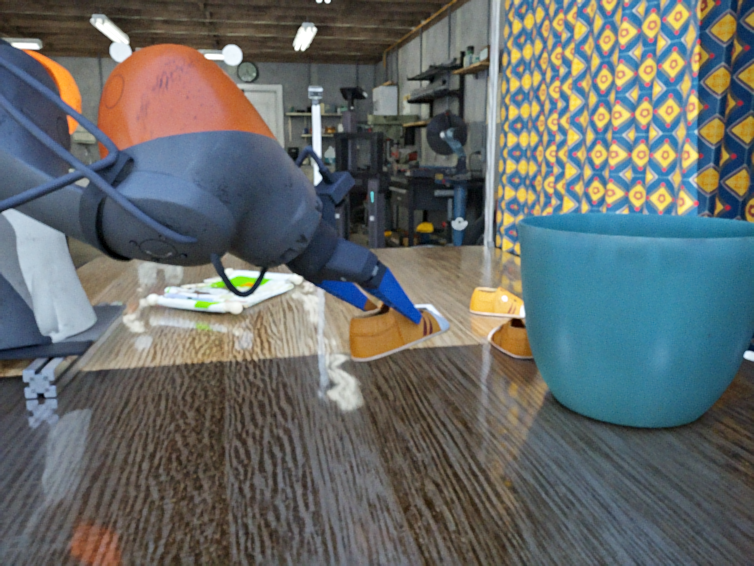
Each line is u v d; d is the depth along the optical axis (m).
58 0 6.155
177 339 1.122
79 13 6.568
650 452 0.702
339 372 0.953
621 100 1.374
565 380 0.768
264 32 7.710
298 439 0.734
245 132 0.497
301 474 0.656
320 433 0.749
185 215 0.464
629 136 1.375
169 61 0.477
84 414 0.808
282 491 0.623
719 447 0.714
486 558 0.521
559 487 0.629
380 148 4.906
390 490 0.624
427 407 0.823
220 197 0.481
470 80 5.731
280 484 0.636
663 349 0.688
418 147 7.605
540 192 1.829
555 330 0.752
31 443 0.730
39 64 0.540
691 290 0.666
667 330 0.680
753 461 0.683
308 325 1.207
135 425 0.774
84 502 0.608
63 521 0.577
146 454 0.701
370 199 4.948
